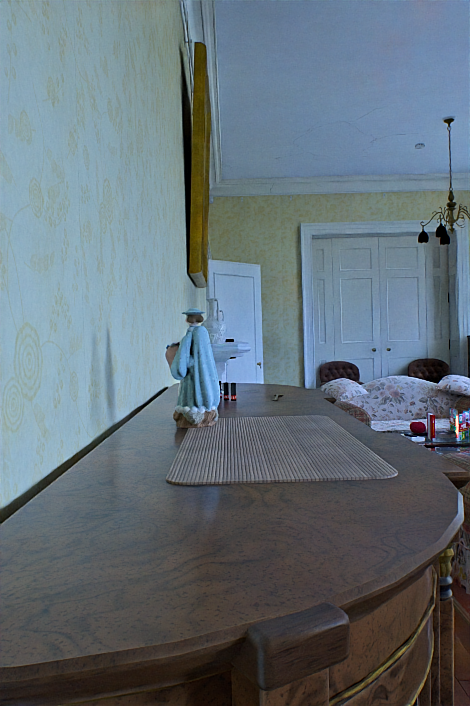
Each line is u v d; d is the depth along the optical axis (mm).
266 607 360
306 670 335
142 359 1672
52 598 380
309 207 8667
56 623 346
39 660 305
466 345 8694
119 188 1382
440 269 9033
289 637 331
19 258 700
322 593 377
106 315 1195
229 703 366
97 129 1155
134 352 1535
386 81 5308
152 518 549
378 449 848
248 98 5616
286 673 328
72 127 962
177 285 2916
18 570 429
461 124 6456
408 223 8638
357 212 8666
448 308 9051
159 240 2185
